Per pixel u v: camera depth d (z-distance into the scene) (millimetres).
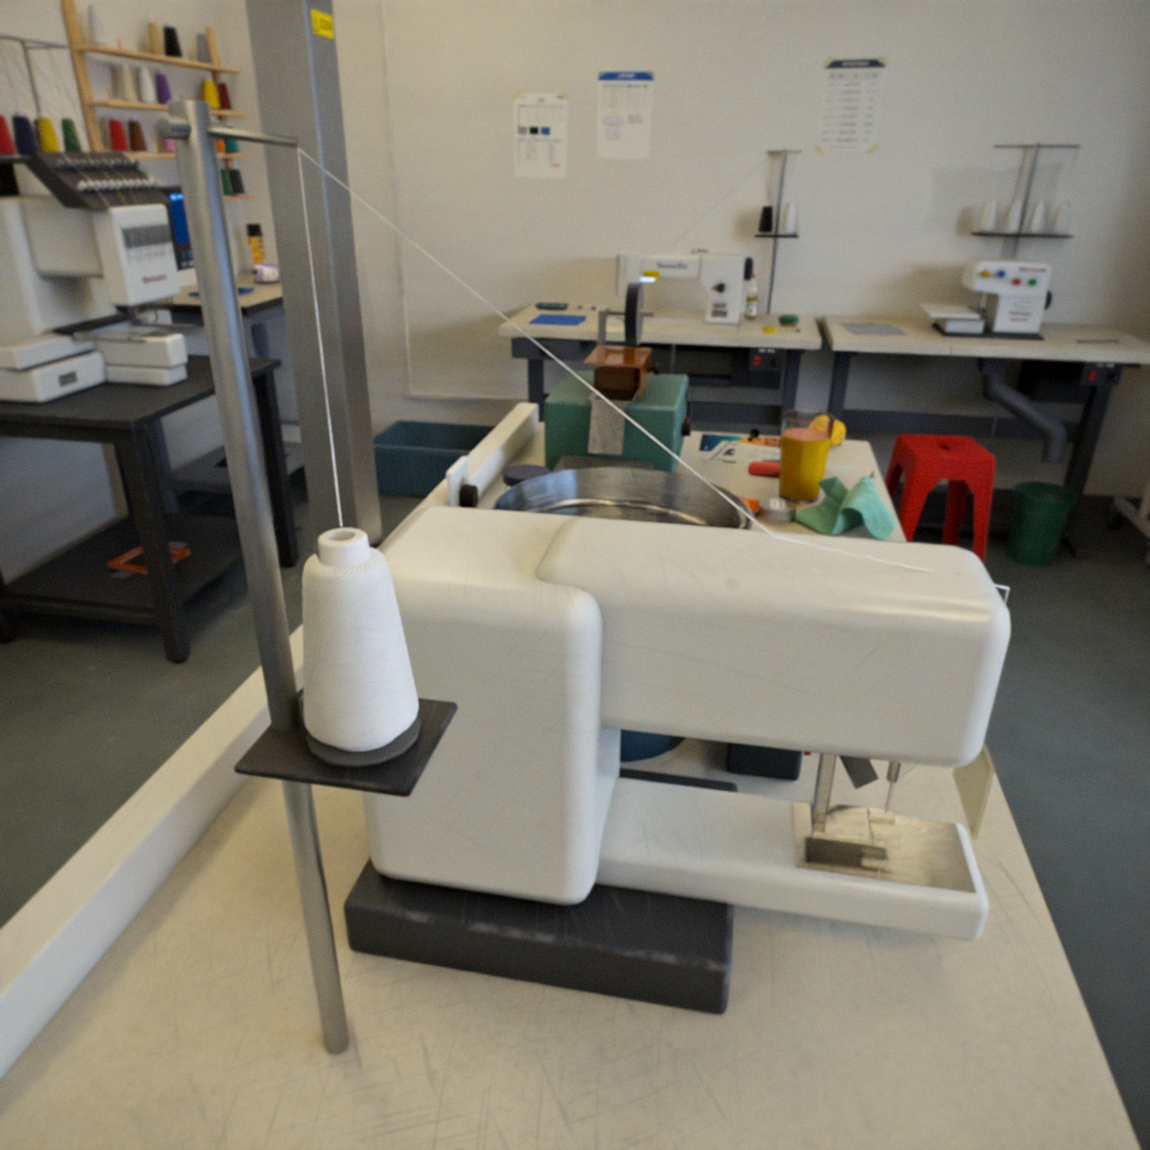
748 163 3327
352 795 814
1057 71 3024
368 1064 573
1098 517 3574
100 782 2028
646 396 1582
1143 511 3197
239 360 388
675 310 3570
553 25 3263
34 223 2317
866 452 1781
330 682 425
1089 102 3043
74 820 1911
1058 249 3246
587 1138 530
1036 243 3252
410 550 588
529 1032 595
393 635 432
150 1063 573
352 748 448
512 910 627
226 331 380
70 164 2191
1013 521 3156
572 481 941
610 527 601
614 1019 604
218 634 2659
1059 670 2497
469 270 3700
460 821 602
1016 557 3164
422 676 557
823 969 642
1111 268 3239
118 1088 557
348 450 1109
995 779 841
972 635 501
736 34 3162
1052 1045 588
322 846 754
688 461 1721
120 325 2577
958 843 640
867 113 3183
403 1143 527
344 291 1049
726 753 865
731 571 537
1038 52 3013
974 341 2991
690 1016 606
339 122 999
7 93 2552
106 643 2606
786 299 3503
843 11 3072
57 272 2367
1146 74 2980
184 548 2836
